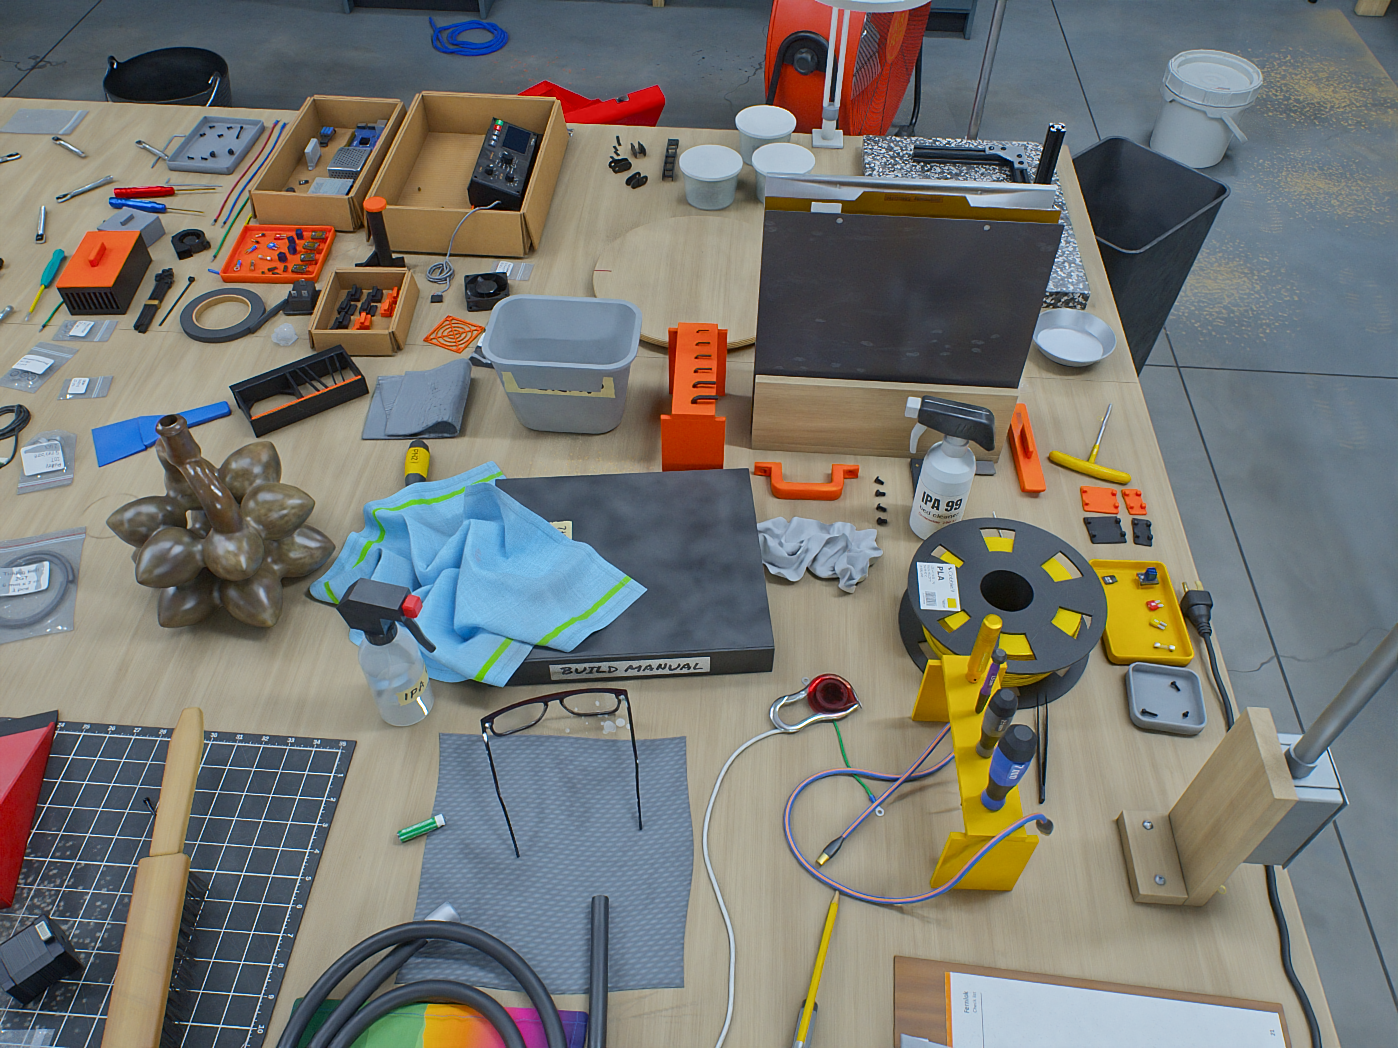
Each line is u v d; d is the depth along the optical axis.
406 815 1.009
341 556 1.204
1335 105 3.465
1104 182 2.291
